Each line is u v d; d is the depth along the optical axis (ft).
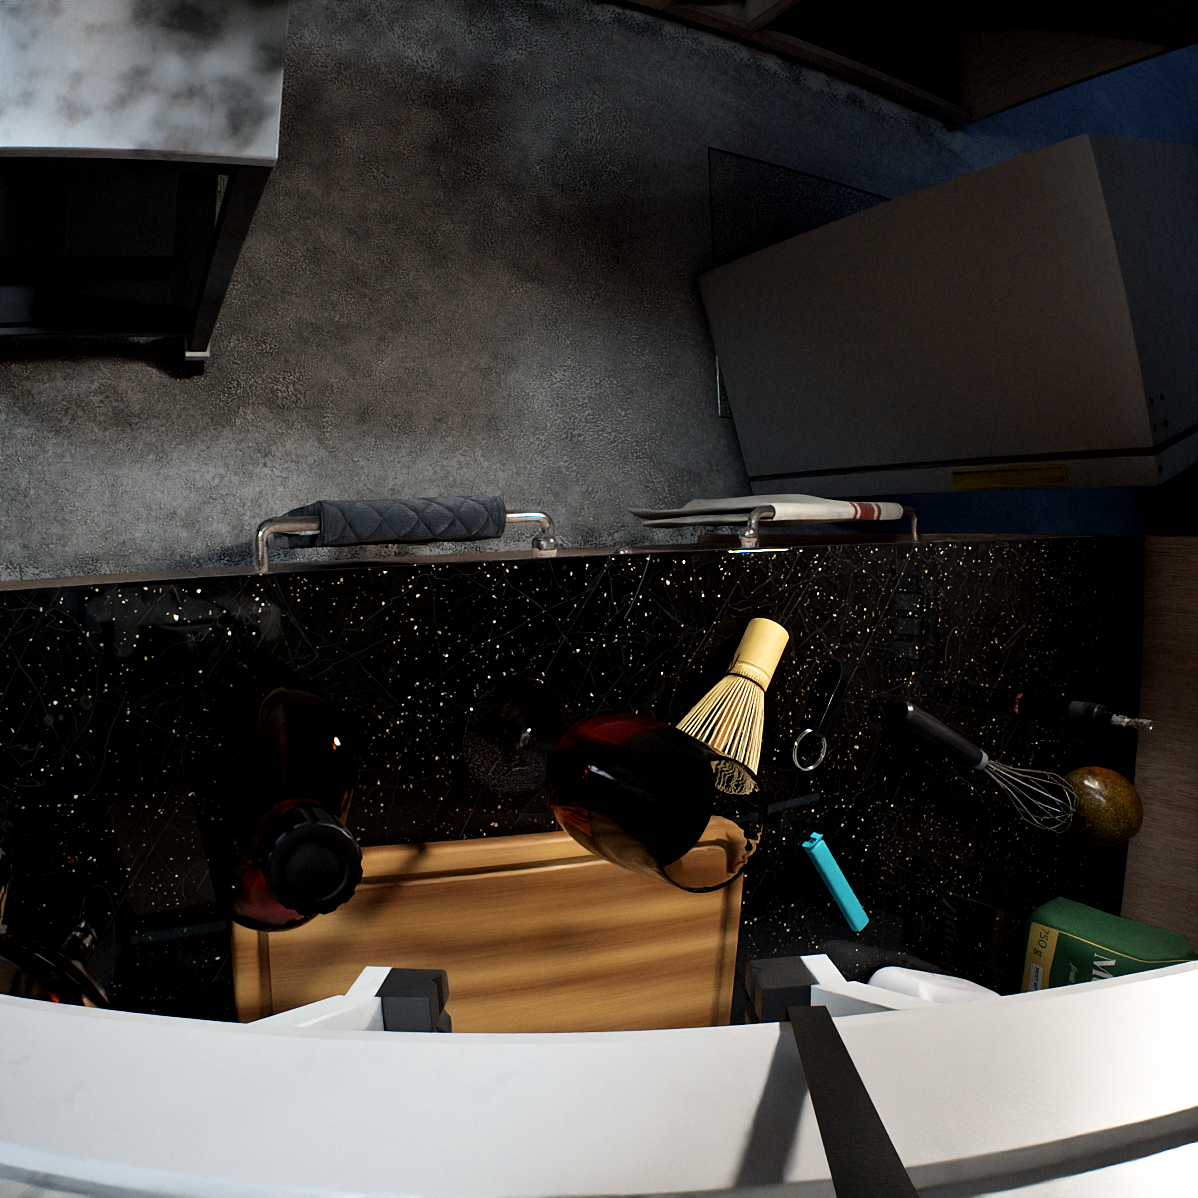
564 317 4.919
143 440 3.770
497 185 4.628
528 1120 0.264
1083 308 3.331
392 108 4.267
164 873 1.365
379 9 4.147
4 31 1.393
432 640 1.614
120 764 1.322
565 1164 0.238
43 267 2.744
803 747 2.121
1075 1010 0.320
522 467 4.849
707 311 5.349
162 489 3.841
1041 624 2.641
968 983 2.428
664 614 1.883
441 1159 0.238
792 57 5.677
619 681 1.834
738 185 5.515
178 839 1.378
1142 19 4.949
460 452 4.650
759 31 5.185
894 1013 0.343
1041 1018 0.318
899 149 6.324
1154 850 3.012
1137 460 3.380
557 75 4.763
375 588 1.550
